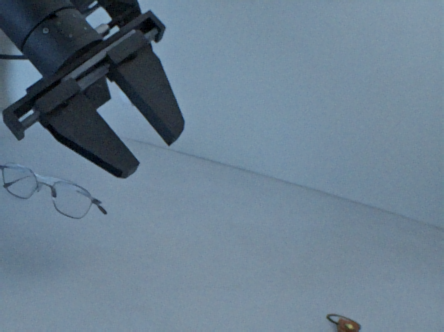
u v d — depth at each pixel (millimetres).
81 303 506
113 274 574
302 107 1101
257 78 1118
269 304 569
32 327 455
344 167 1099
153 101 503
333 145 1097
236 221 816
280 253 721
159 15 1151
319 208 989
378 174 1078
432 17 975
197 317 517
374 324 564
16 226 649
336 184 1111
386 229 950
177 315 515
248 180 1082
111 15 706
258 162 1154
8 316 465
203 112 1168
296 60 1085
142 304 524
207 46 1135
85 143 498
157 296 544
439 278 749
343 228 896
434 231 1017
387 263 767
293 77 1094
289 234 806
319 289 629
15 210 696
